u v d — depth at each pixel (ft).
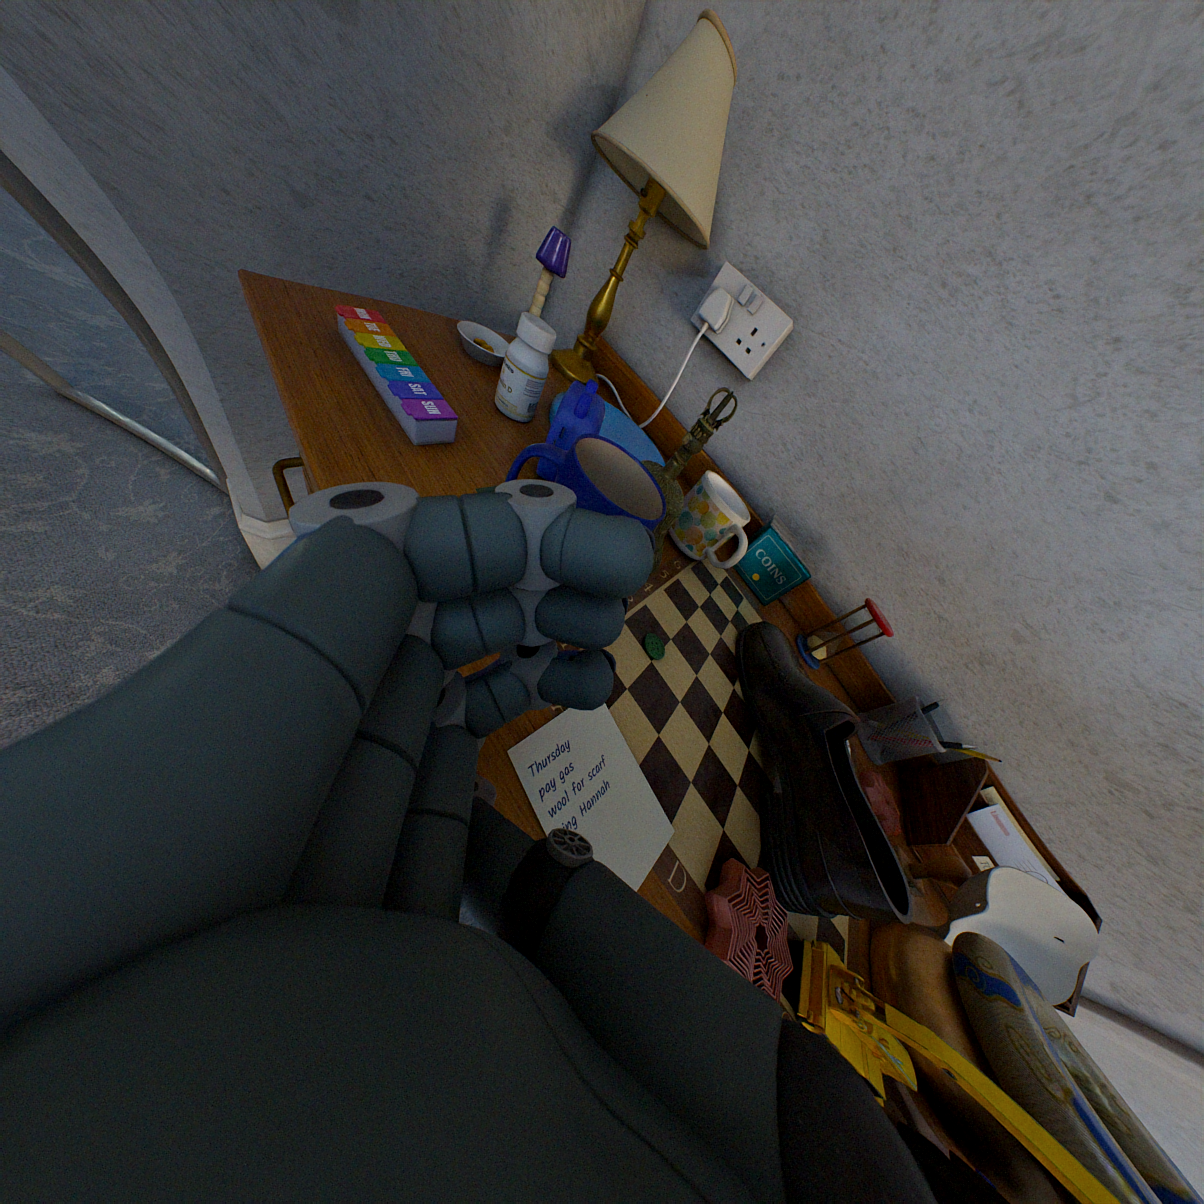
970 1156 0.515
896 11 0.820
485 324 1.992
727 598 1.349
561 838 0.303
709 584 1.318
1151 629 0.878
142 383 2.265
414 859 0.214
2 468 1.635
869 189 0.959
